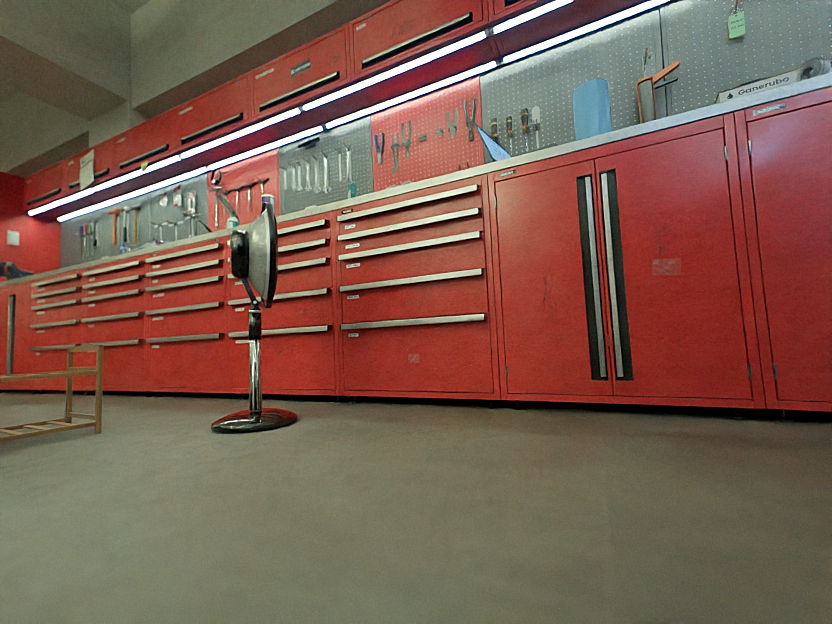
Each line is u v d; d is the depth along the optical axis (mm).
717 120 1197
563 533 533
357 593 424
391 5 1977
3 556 555
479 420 1286
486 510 612
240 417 1311
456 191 1535
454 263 1556
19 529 638
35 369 3092
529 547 501
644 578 432
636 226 1276
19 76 2889
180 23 2934
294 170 2583
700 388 1181
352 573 461
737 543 498
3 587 480
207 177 2987
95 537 592
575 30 1794
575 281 1350
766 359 1118
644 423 1155
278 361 1960
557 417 1285
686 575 436
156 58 3055
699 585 419
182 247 2352
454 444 1003
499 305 1466
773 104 1141
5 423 1727
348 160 2357
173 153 2748
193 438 1221
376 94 2186
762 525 541
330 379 1808
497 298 1471
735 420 1156
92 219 3702
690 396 1191
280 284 1979
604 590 414
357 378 1740
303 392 1877
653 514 580
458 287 1544
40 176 3613
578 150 1366
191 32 2870
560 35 1823
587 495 655
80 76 2897
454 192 1538
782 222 1118
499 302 1466
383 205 1722
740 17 1534
